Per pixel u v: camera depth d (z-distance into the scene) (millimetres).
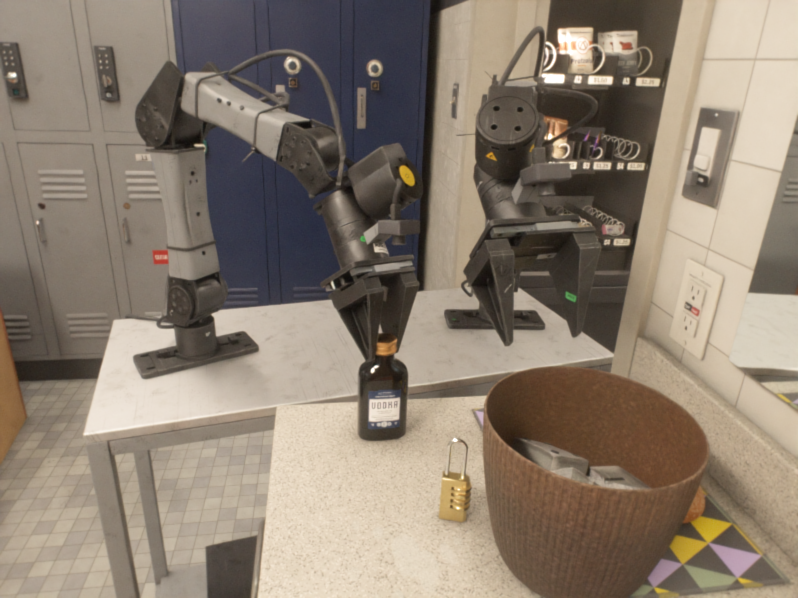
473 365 973
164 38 2045
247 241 2361
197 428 811
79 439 2101
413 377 928
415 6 2124
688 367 774
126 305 2388
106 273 2327
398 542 589
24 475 1913
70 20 1984
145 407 821
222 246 2354
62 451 2034
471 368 963
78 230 2248
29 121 2082
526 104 559
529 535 491
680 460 545
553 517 466
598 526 453
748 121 659
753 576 562
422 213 2648
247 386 884
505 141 544
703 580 555
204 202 865
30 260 2264
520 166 579
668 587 546
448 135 2112
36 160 2133
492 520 548
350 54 2153
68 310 2361
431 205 2442
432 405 828
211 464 2000
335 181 696
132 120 2130
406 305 713
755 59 646
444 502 612
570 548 472
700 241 745
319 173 689
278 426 767
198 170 845
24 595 1494
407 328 1099
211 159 2221
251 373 921
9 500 1805
